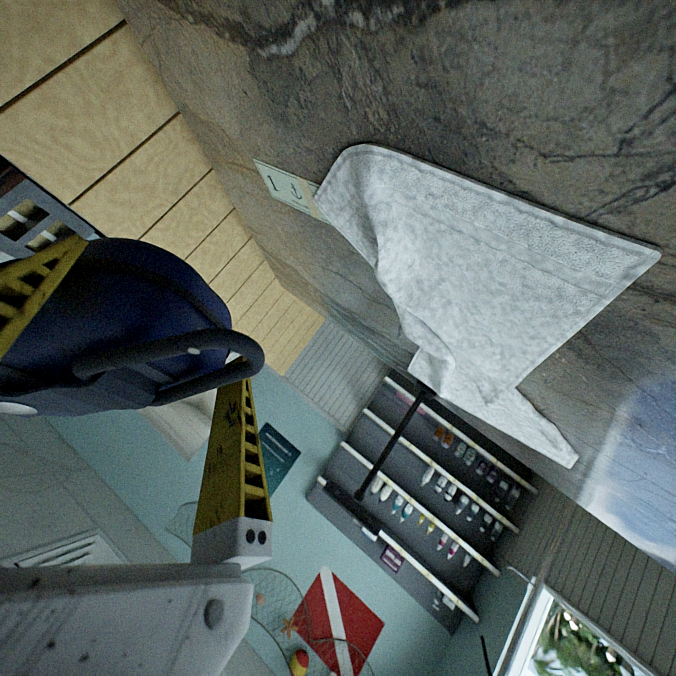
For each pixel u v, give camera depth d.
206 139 0.489
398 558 2.179
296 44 0.246
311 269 0.657
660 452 0.360
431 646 2.212
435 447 2.572
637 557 1.353
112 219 0.558
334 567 2.372
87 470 2.586
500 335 0.377
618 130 0.162
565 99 0.165
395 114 0.237
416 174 0.265
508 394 0.464
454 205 0.265
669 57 0.135
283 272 0.825
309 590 2.329
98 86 0.453
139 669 0.065
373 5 0.190
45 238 0.544
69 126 0.450
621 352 0.278
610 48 0.143
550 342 0.325
